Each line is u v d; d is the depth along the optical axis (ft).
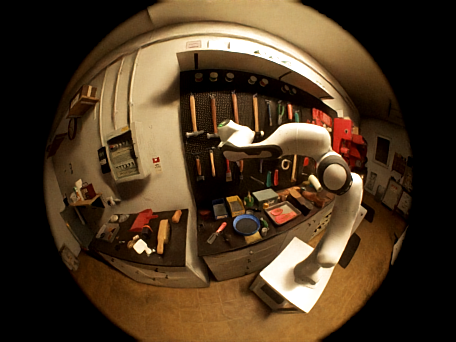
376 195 3.174
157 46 0.878
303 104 2.440
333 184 0.568
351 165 4.229
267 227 2.057
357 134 2.826
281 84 2.071
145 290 1.601
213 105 1.950
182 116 1.940
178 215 2.370
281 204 2.603
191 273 1.621
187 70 1.562
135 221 2.110
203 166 2.482
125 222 1.993
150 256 1.289
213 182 2.697
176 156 2.320
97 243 0.901
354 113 3.625
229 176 2.651
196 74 1.499
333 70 1.649
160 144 2.108
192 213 3.007
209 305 1.730
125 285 1.285
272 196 2.727
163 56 1.151
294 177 3.400
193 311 1.408
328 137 0.658
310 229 2.558
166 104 1.797
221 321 1.134
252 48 1.514
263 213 2.491
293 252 1.700
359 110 3.515
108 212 2.147
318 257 0.709
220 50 1.051
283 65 1.347
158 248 1.326
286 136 0.920
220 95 1.951
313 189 3.177
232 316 1.327
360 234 2.204
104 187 1.867
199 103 1.922
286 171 3.188
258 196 2.796
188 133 2.034
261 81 1.884
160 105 1.761
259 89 2.053
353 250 1.797
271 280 1.245
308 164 3.394
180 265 1.297
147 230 1.702
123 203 2.272
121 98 1.264
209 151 2.388
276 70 1.640
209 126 2.176
